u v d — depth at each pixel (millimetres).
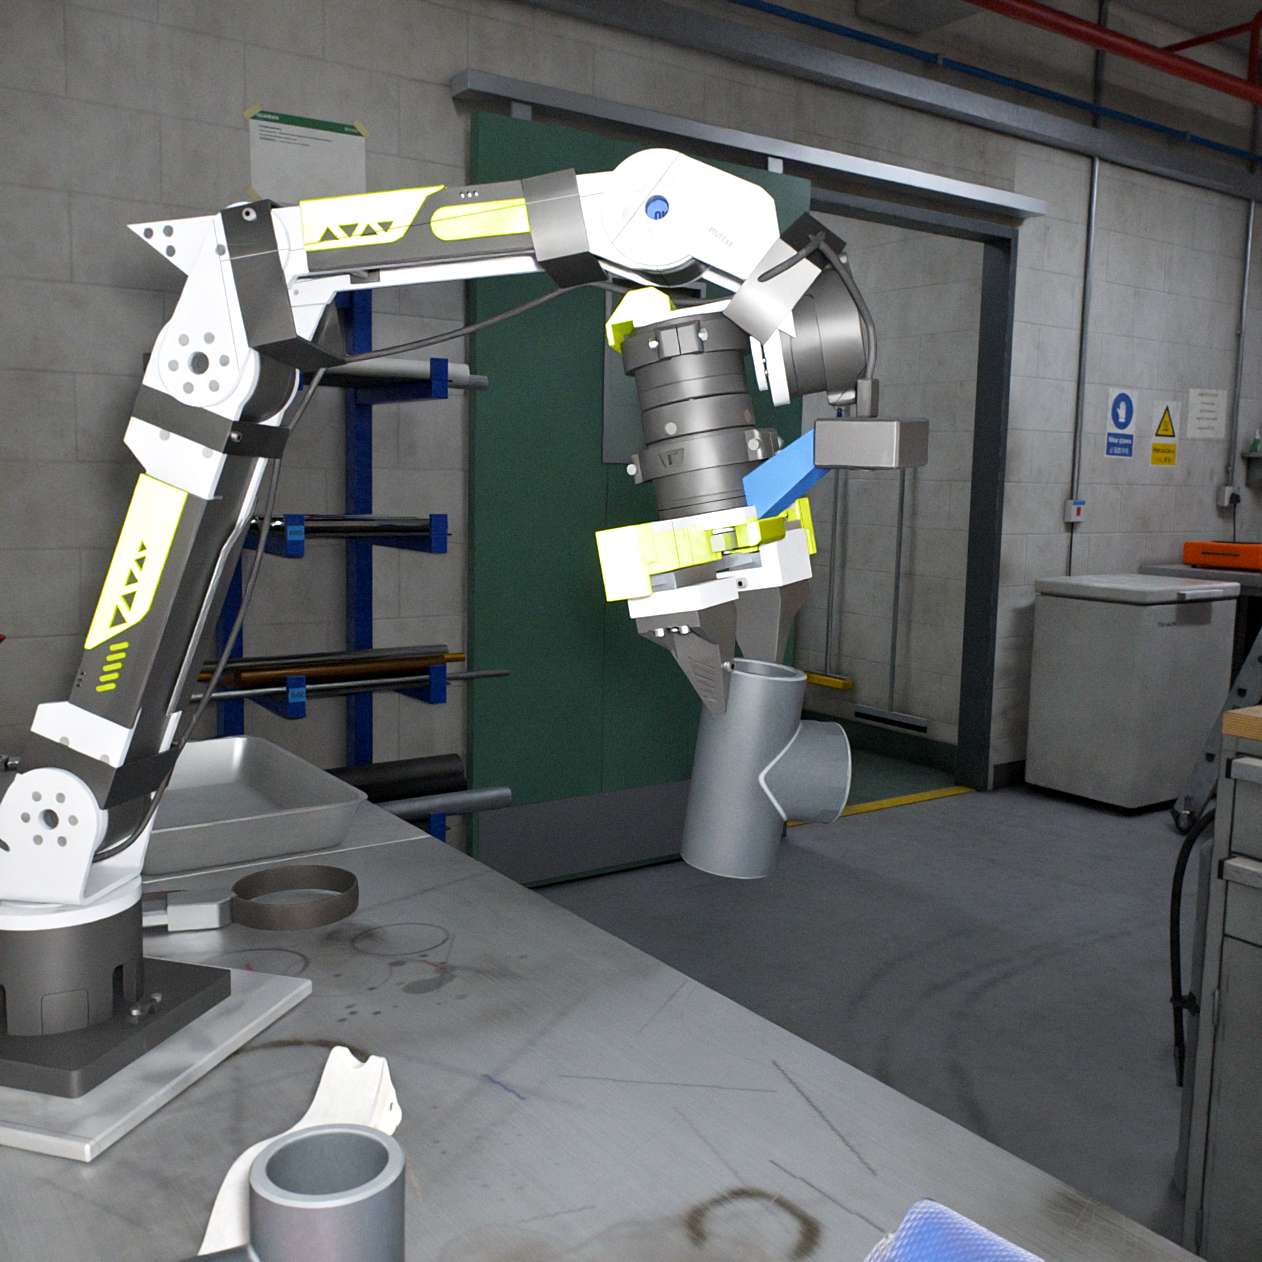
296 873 1000
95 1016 701
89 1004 698
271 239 628
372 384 3001
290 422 705
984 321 4744
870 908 3523
